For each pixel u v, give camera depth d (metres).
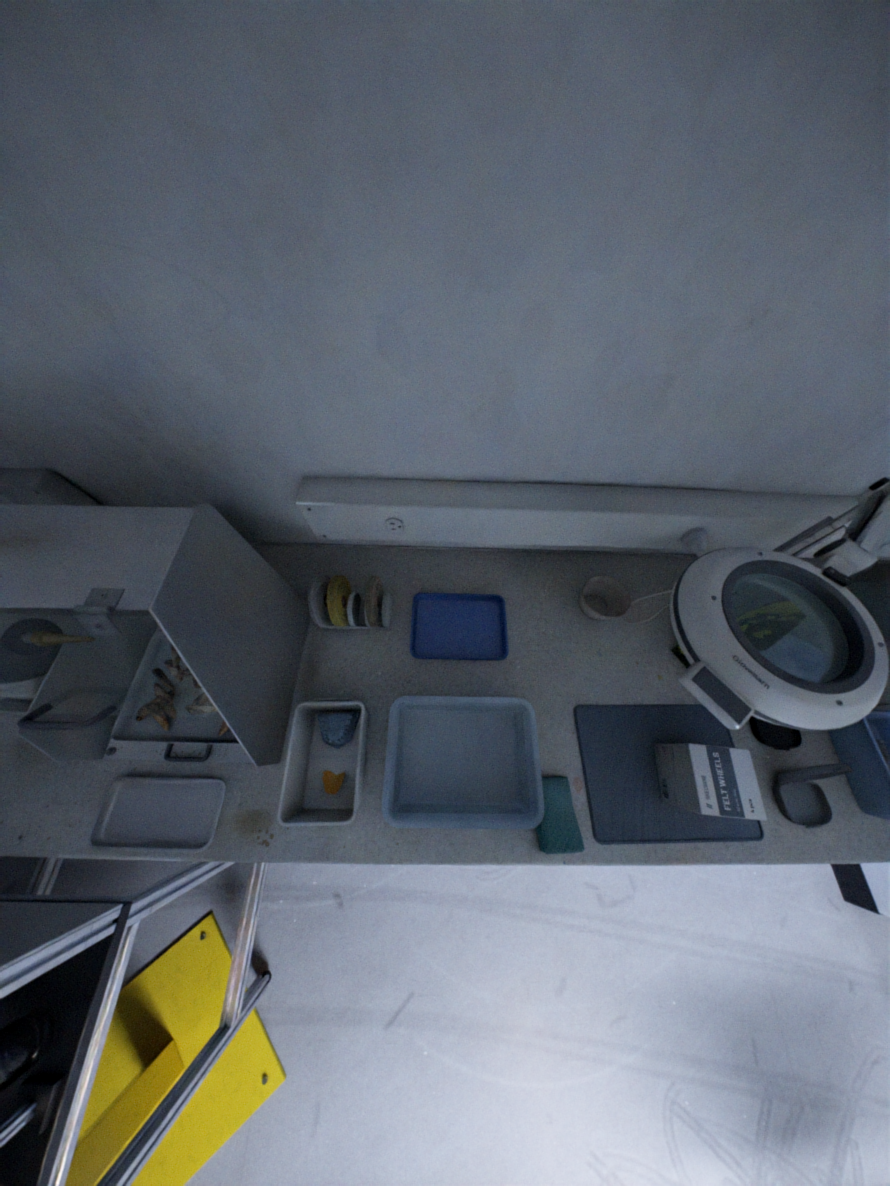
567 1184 0.849
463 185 0.214
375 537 0.502
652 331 0.290
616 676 0.532
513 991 1.014
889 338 0.287
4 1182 0.399
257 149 0.201
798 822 0.445
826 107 0.180
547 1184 0.849
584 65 0.172
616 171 0.206
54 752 0.400
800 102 0.179
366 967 1.031
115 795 0.440
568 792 0.438
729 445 0.402
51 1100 0.425
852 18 0.155
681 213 0.223
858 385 0.328
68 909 0.502
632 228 0.230
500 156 0.202
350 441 0.408
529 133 0.194
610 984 1.025
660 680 0.531
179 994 0.983
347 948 1.049
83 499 0.488
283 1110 0.896
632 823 0.441
